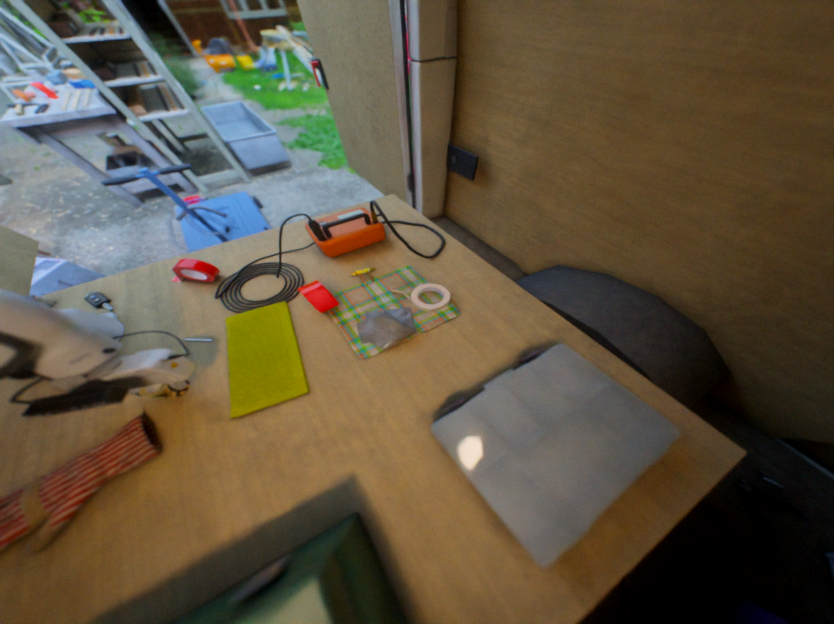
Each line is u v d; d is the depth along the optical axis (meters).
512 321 0.601
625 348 0.578
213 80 5.239
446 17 0.611
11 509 0.386
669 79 0.415
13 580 0.356
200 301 0.662
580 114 0.551
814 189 0.374
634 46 0.421
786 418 0.585
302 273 0.717
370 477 0.420
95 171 1.970
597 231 0.683
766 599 0.470
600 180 0.598
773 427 0.619
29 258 1.115
